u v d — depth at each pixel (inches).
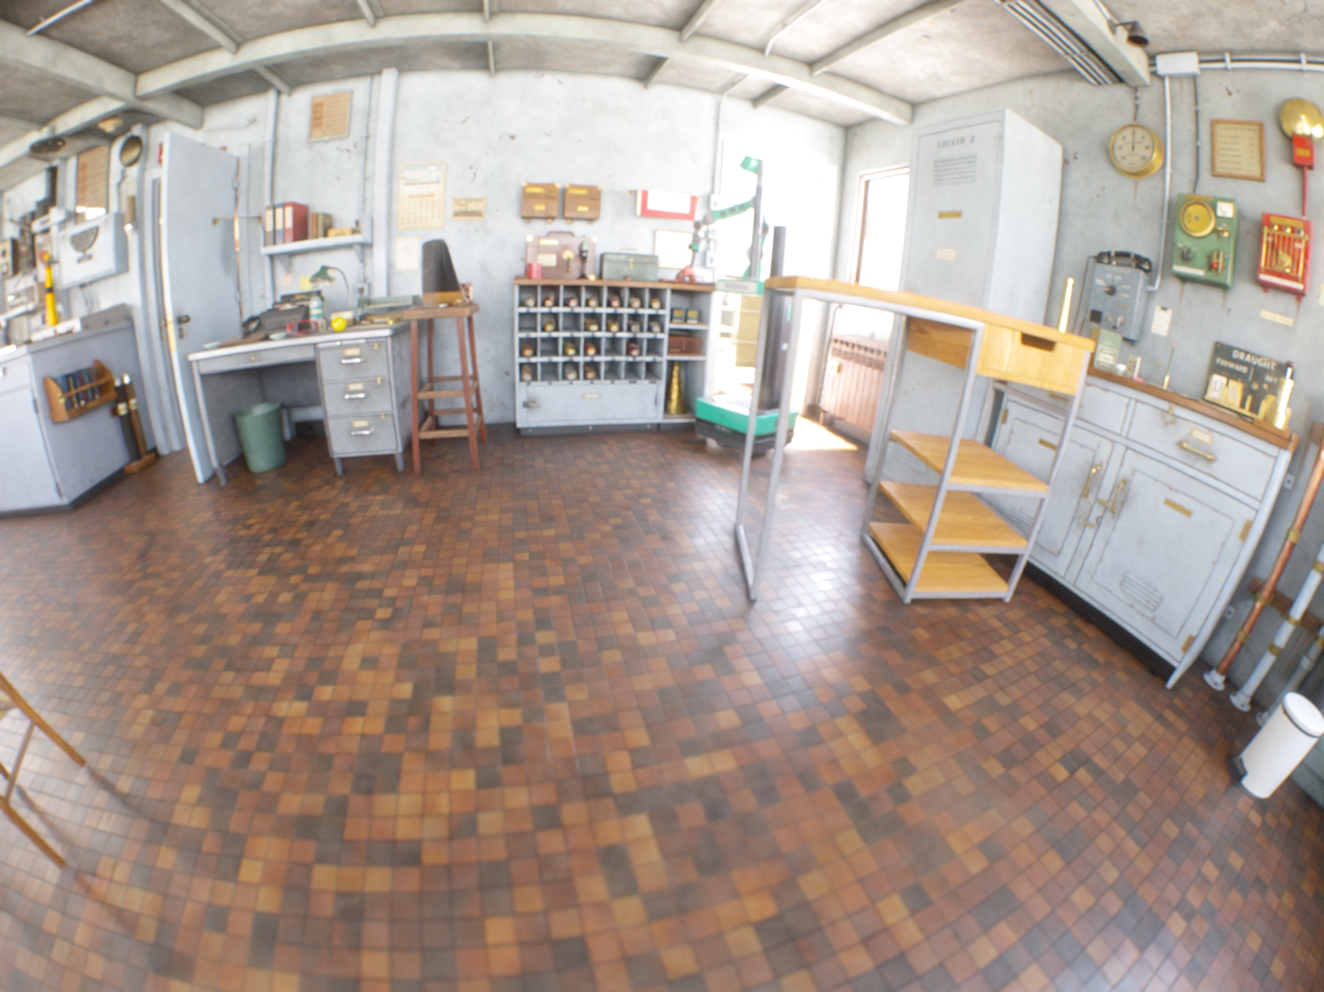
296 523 67.41
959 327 50.31
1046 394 59.97
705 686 45.98
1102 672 45.11
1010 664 48.21
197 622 42.38
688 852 29.68
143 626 38.76
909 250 80.19
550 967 20.85
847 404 126.02
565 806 32.55
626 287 105.74
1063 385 47.55
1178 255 41.21
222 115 65.65
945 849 28.41
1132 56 33.43
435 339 110.39
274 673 39.02
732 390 180.44
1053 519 60.31
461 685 42.92
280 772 29.31
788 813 32.86
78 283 60.67
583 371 117.91
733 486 93.69
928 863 27.53
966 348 49.06
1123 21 29.73
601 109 97.27
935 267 74.81
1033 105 59.20
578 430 118.39
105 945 9.40
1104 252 54.09
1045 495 53.37
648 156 105.80
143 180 62.82
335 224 90.16
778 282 52.88
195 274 67.58
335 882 22.61
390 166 88.54
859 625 55.75
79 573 42.89
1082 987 14.88
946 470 52.29
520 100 90.95
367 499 77.71
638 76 94.06
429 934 21.26
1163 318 48.52
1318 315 23.87
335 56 63.11
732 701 44.24
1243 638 35.34
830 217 125.09
